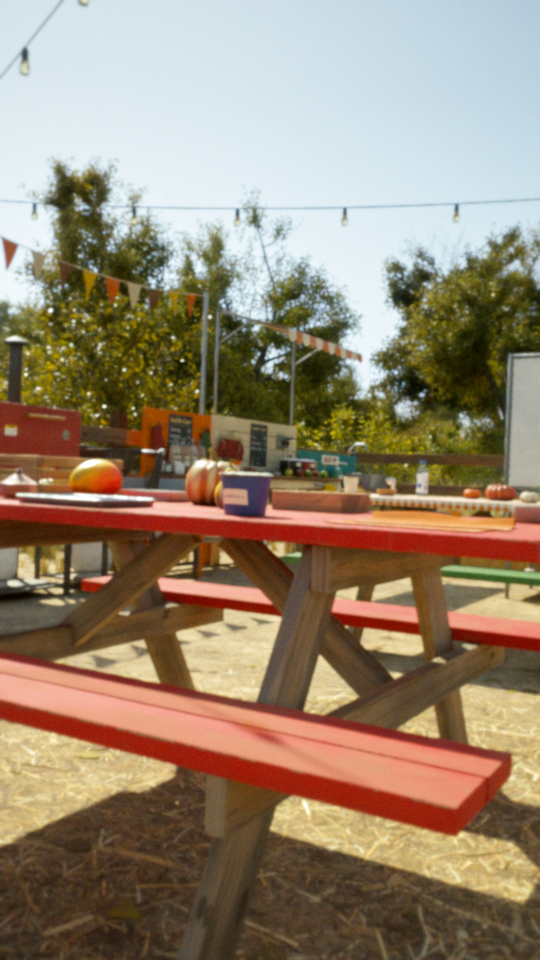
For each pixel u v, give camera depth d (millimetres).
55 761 2396
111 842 1887
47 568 6463
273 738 1253
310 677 1571
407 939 1533
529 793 2287
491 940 1540
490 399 27613
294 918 1591
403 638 4488
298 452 9456
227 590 2851
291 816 2070
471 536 1383
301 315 24755
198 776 2320
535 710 3141
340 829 2004
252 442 8511
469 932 1565
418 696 1853
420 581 2089
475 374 27955
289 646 1500
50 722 1353
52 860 1789
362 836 1970
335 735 1279
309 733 1284
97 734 1302
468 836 1992
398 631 2373
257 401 24049
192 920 1314
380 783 1083
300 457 9413
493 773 1143
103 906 1608
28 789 2174
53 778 2264
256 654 3943
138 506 1965
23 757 2419
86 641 2362
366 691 1866
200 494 2215
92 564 5887
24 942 1476
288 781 1129
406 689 1787
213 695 1484
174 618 2716
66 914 1574
